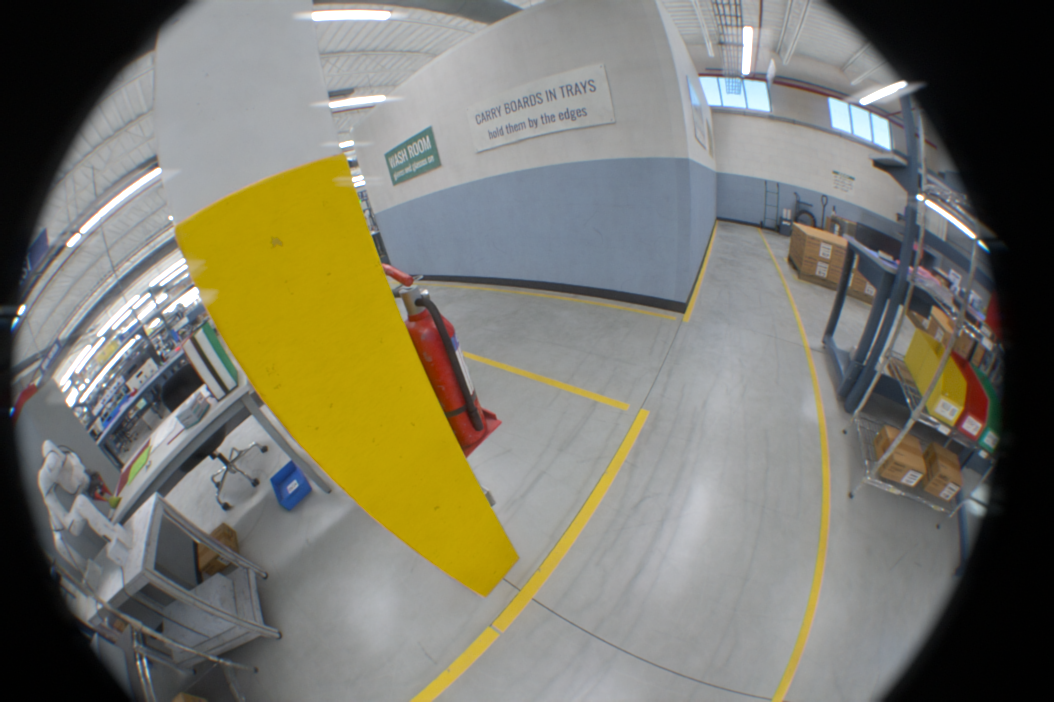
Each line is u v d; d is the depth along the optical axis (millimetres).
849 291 1787
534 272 2808
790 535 672
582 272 2464
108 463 486
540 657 641
